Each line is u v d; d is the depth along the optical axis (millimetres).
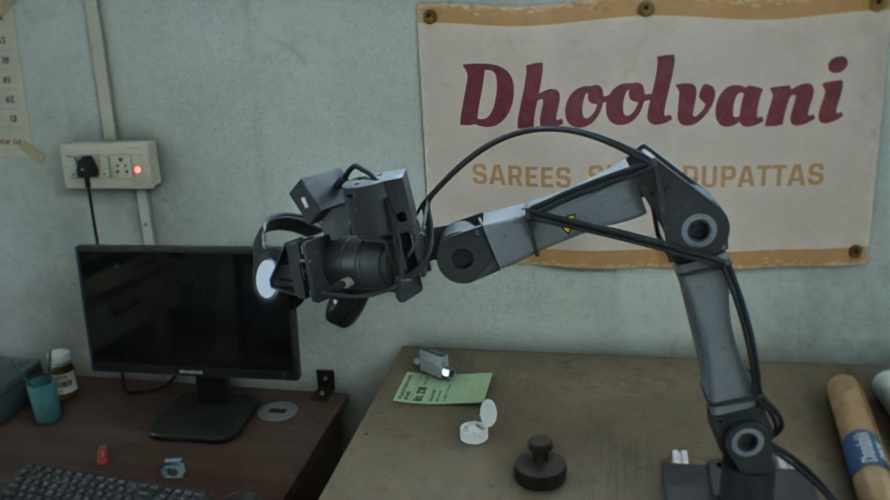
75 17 1581
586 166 1470
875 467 1098
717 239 923
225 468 1463
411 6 1455
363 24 1481
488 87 1464
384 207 955
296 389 1742
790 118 1379
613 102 1432
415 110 1511
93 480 1398
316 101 1541
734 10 1344
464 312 1615
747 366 1489
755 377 971
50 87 1637
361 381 1706
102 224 1710
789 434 1275
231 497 1319
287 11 1499
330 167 1576
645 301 1539
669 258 930
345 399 1687
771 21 1334
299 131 1566
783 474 1132
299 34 1508
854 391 1292
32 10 1594
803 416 1321
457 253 976
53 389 1624
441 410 1397
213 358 1547
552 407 1390
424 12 1447
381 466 1250
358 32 1487
